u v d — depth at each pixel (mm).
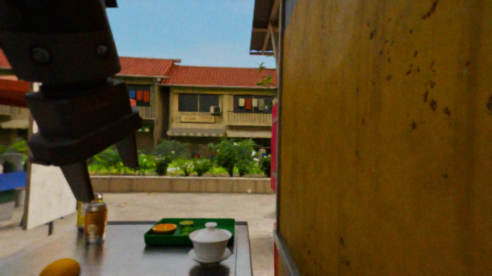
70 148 279
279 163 1045
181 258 675
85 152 290
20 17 235
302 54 712
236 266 634
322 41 541
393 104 287
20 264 668
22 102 5528
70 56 255
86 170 310
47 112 275
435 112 229
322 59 536
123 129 333
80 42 256
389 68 297
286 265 762
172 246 754
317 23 582
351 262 385
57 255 709
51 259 687
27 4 232
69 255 706
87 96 283
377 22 329
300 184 697
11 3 231
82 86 284
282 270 952
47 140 281
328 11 512
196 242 610
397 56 284
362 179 351
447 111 217
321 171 522
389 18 304
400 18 284
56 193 2059
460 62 209
